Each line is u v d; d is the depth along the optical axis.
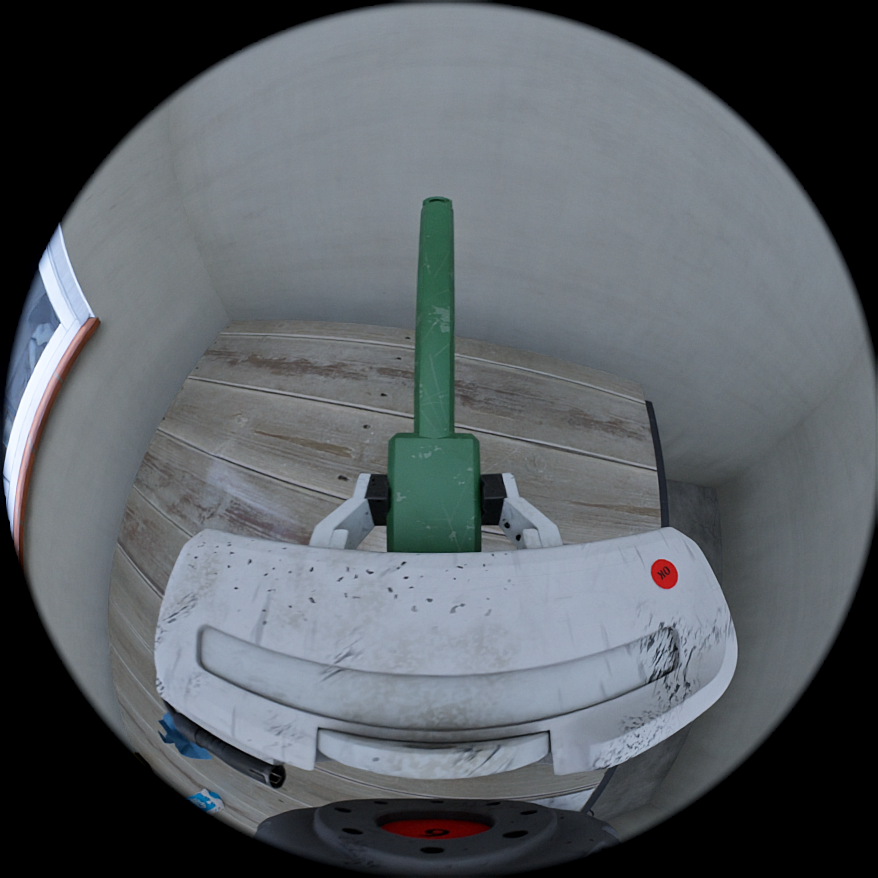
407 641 0.059
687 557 0.069
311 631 0.059
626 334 0.670
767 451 0.816
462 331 0.815
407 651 0.057
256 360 0.642
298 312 0.827
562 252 0.529
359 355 0.645
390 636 0.060
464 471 0.121
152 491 0.442
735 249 0.289
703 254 0.364
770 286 0.283
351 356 0.643
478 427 0.558
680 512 1.202
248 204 0.454
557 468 0.520
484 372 0.628
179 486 0.460
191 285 0.602
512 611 0.066
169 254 0.440
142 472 0.462
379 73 0.169
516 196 0.436
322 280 0.708
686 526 1.159
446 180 0.429
